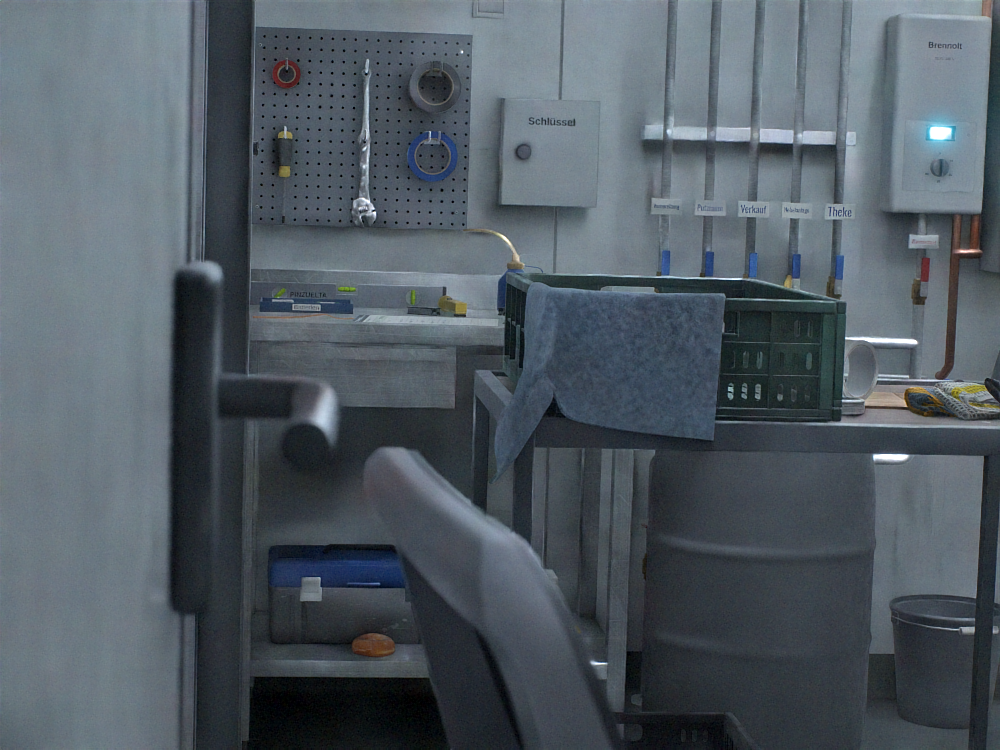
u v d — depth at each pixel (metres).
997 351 4.839
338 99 4.618
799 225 4.766
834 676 4.198
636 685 4.835
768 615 4.142
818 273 4.781
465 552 1.034
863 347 3.062
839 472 4.163
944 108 4.664
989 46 4.662
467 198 4.667
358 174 4.639
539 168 4.625
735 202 4.747
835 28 4.729
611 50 4.686
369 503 4.737
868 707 4.789
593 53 4.683
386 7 4.630
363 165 4.619
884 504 4.851
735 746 3.324
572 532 4.788
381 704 4.680
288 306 4.401
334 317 4.229
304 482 4.718
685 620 4.214
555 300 2.707
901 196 4.675
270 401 1.076
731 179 4.741
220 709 3.591
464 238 4.697
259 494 4.712
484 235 4.701
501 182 4.625
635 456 4.784
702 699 4.198
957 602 4.810
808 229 4.769
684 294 2.730
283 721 4.510
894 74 4.659
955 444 2.745
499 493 4.763
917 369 4.740
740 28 4.709
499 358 4.732
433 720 4.556
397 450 1.346
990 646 3.458
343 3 4.620
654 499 4.311
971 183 4.686
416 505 1.162
